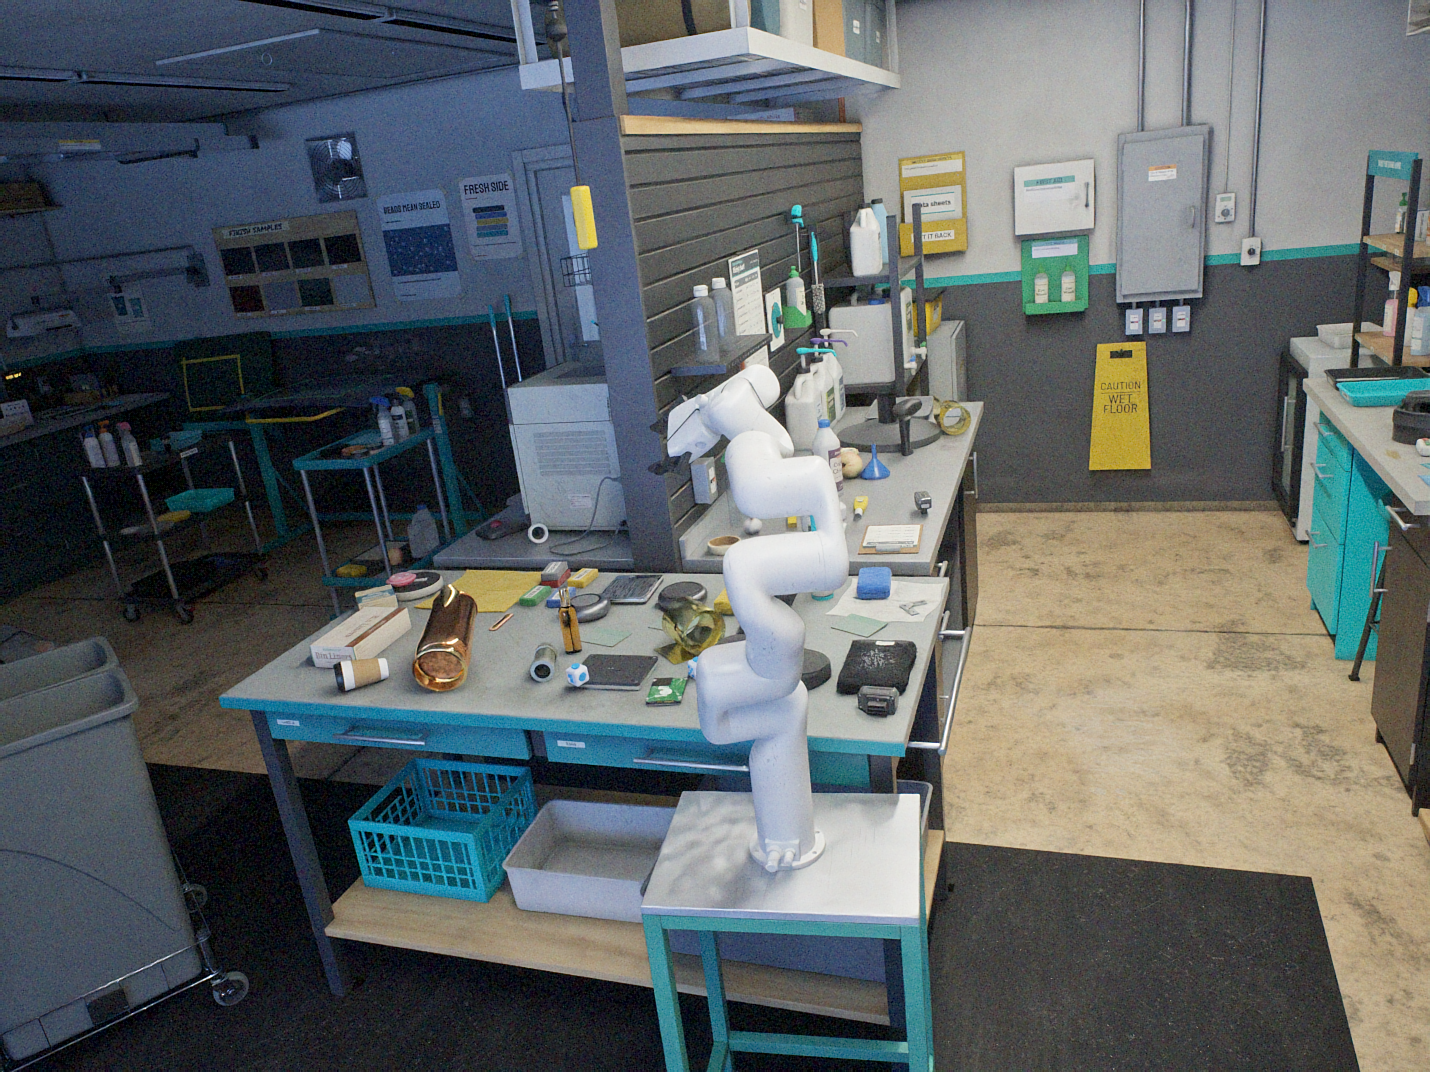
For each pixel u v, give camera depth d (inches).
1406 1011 86.87
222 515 283.53
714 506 116.14
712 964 79.56
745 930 63.55
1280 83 174.10
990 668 151.70
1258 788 117.61
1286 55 172.51
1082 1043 87.45
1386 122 171.32
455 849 109.08
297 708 88.37
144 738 162.43
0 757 86.96
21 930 91.09
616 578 105.04
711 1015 81.32
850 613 91.67
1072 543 193.85
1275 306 185.68
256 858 127.50
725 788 107.59
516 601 103.61
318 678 91.95
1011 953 98.03
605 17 91.69
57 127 181.47
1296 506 178.64
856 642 83.39
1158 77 179.36
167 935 98.80
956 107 191.05
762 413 66.94
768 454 59.13
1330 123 173.80
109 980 96.35
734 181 124.57
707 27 101.64
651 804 113.26
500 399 243.20
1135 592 170.44
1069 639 157.43
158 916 97.66
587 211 80.22
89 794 91.73
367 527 258.41
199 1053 98.13
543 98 215.18
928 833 102.80
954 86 189.96
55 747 89.28
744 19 97.71
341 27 150.44
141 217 258.01
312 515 182.31
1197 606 162.93
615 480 112.57
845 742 72.26
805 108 199.49
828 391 148.96
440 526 251.87
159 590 208.25
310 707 87.83
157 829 96.24
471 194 227.62
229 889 122.12
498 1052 93.96
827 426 118.75
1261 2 170.63
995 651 156.55
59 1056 99.90
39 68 152.97
